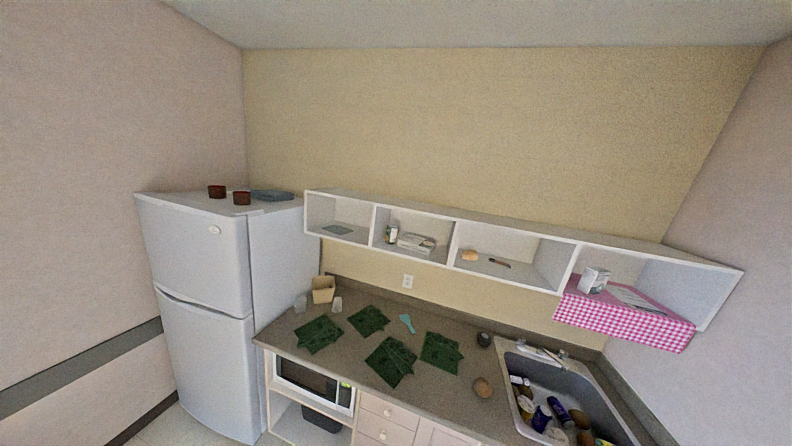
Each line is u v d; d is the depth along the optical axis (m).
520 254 1.170
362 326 1.200
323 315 1.243
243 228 0.888
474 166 1.141
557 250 0.941
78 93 0.836
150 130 1.050
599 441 0.846
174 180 1.182
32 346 0.855
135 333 1.146
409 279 1.413
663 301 0.904
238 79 1.394
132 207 1.045
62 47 0.784
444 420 0.803
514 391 1.027
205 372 1.147
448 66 1.066
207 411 1.250
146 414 1.282
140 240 1.098
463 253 1.116
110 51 0.888
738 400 0.656
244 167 1.559
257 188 1.614
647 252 0.779
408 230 1.328
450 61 1.058
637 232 1.004
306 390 1.084
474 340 1.218
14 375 0.829
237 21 1.074
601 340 1.164
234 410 1.178
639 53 0.863
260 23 1.063
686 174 0.908
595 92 0.930
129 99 0.965
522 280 0.945
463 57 1.038
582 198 1.035
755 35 0.730
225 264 0.907
